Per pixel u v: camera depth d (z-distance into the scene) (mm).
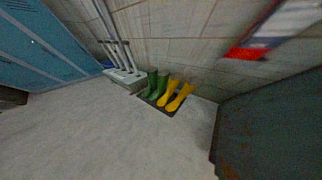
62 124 485
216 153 311
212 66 421
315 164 136
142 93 684
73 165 328
